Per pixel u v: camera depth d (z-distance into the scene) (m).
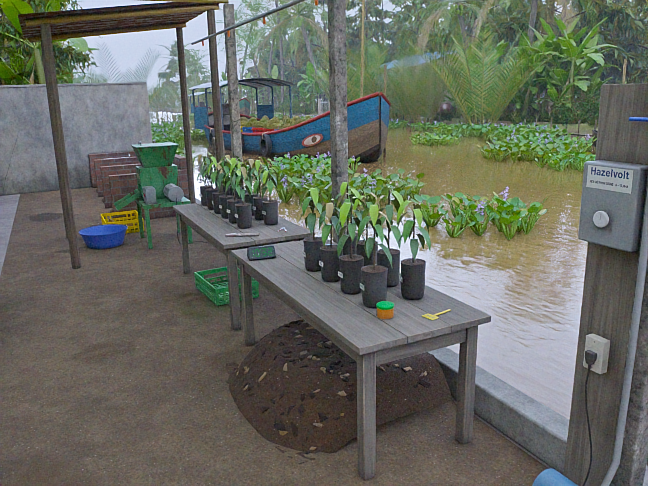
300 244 3.463
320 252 2.730
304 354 2.792
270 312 3.994
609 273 1.844
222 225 4.035
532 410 2.379
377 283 2.350
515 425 2.408
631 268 1.768
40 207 8.314
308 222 2.826
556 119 21.269
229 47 4.956
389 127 26.323
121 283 4.711
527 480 2.179
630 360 1.702
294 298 2.535
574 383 2.036
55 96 4.785
